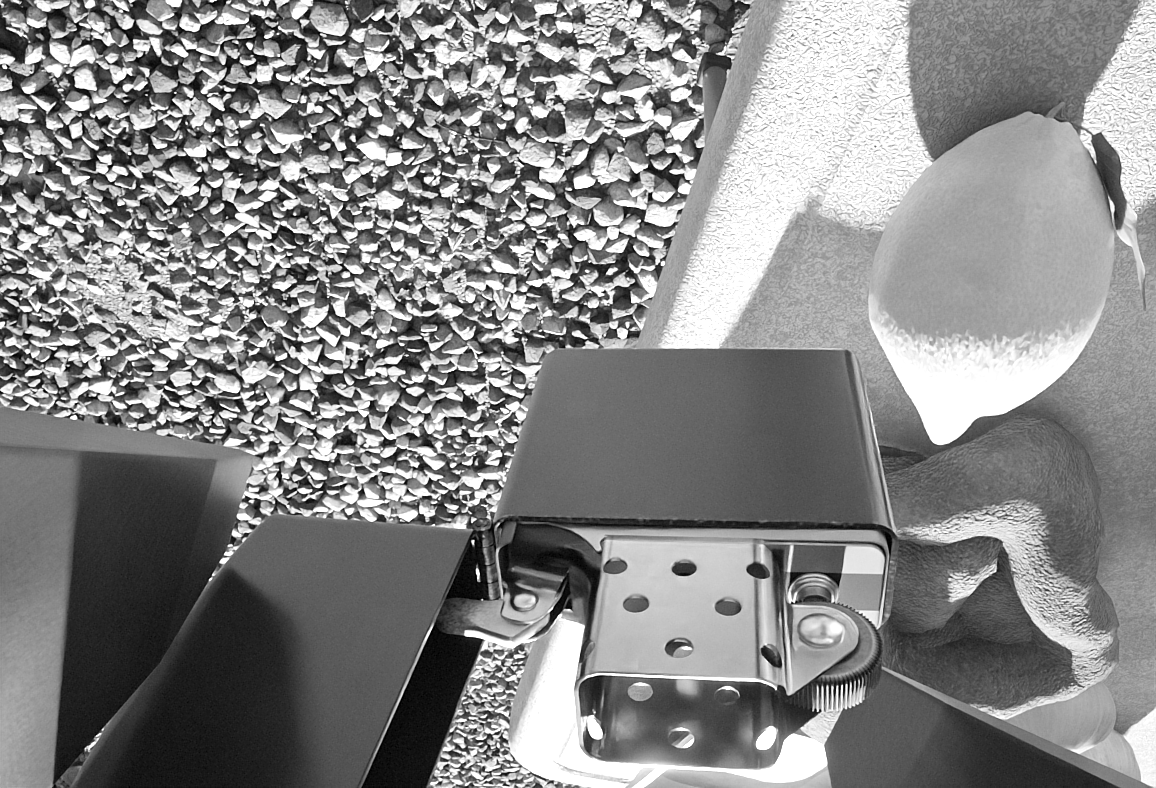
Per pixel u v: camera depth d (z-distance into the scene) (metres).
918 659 0.391
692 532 0.095
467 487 1.686
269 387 1.566
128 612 0.071
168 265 1.393
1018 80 0.262
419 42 1.112
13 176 1.306
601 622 0.086
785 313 0.329
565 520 0.098
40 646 0.059
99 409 1.644
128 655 0.074
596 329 1.390
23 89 1.203
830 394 0.113
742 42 0.293
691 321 0.338
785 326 0.334
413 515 1.768
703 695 0.092
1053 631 0.356
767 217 0.303
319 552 0.096
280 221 1.318
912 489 0.341
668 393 0.115
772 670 0.081
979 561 0.349
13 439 0.051
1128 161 0.275
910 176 0.287
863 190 0.292
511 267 1.325
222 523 0.088
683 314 0.338
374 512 1.771
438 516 1.777
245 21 1.108
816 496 0.097
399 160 1.230
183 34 1.134
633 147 1.184
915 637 0.391
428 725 0.092
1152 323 0.316
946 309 0.247
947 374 0.254
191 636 0.087
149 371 1.562
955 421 0.270
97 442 0.061
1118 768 0.478
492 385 1.515
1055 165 0.242
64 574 0.059
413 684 0.097
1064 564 0.336
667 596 0.088
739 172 0.294
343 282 1.378
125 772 0.075
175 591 0.079
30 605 0.056
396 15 1.095
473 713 2.320
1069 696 0.390
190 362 1.526
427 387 1.533
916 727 0.085
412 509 1.755
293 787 0.072
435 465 1.653
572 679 0.528
